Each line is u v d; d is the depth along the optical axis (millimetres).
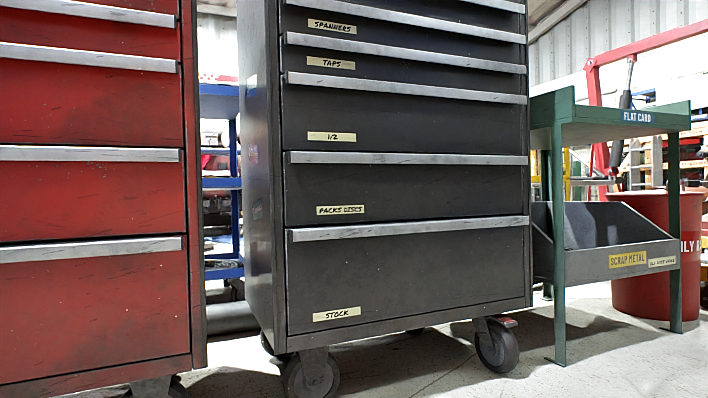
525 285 945
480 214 889
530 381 896
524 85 941
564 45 9521
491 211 902
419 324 826
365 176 775
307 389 794
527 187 946
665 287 1266
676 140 1150
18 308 559
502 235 915
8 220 554
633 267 1064
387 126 794
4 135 552
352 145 764
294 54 717
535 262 1042
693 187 3563
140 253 620
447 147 853
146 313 623
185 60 645
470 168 878
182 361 644
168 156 612
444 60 817
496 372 927
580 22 9101
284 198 712
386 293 794
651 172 6334
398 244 805
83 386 590
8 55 533
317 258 736
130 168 614
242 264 1720
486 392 852
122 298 610
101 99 598
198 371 992
